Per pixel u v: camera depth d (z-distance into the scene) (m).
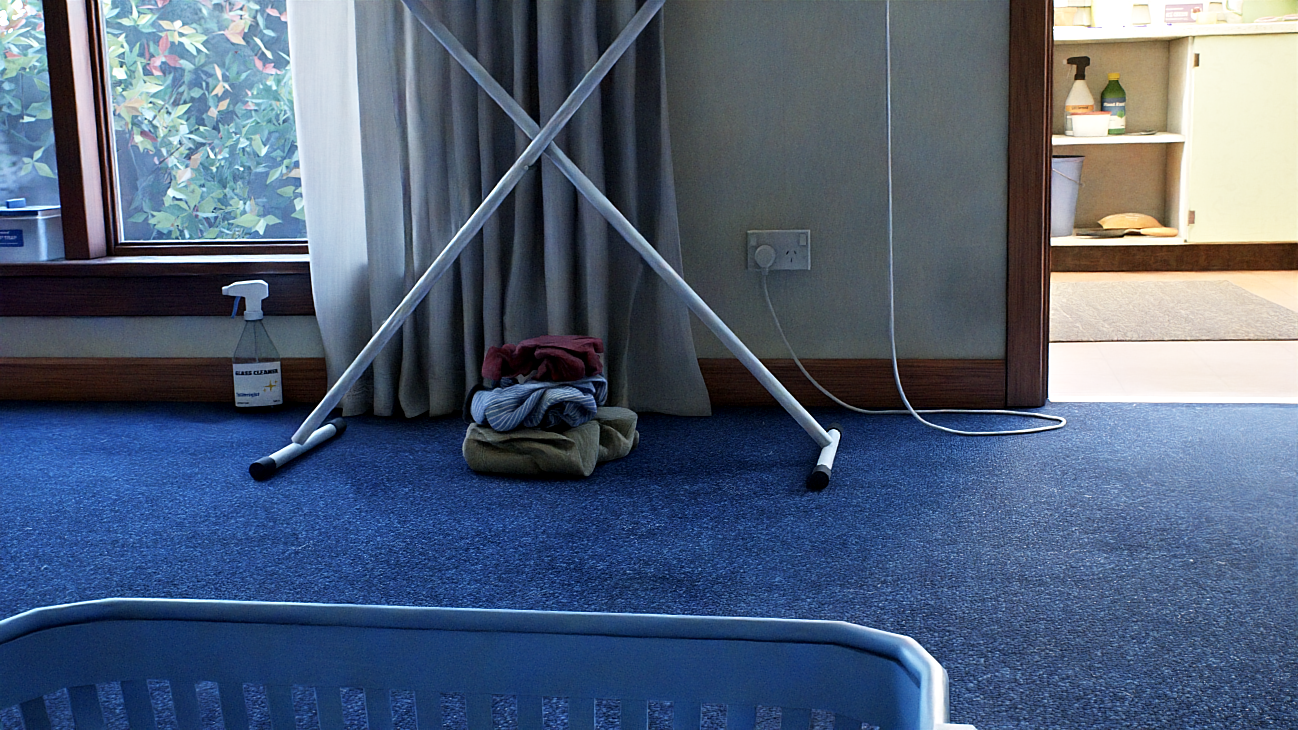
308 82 2.940
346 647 1.001
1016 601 1.818
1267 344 3.553
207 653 1.018
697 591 1.889
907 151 2.897
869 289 2.953
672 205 2.842
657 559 2.025
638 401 2.988
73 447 2.814
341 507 2.336
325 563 2.050
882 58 2.877
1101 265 5.045
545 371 2.526
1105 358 3.431
